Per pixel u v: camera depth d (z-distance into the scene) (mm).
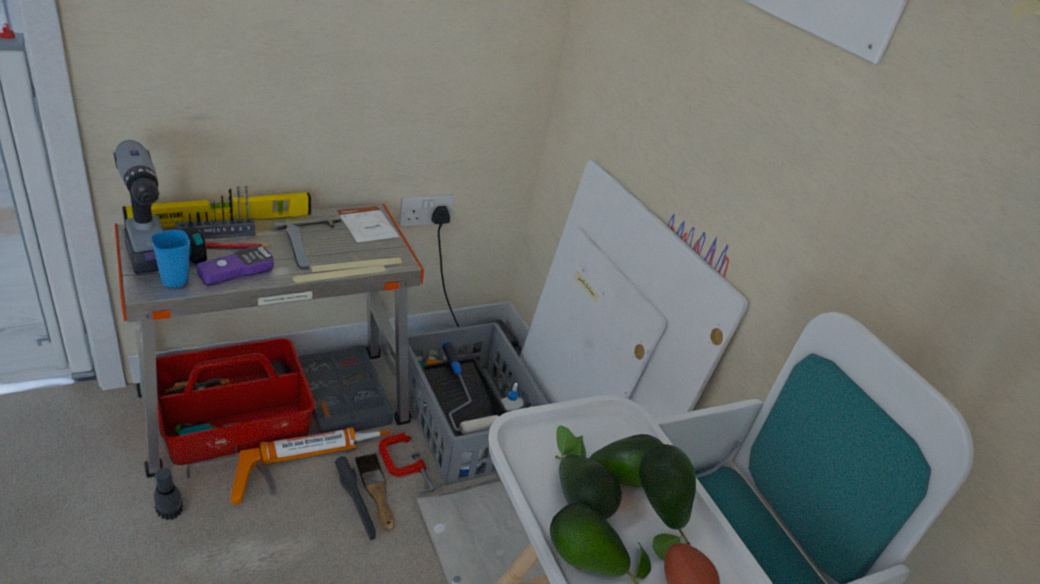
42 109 1406
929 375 1068
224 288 1467
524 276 2198
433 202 1944
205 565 1515
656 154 1567
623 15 1605
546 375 1908
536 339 1949
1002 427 981
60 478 1618
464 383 1903
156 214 1572
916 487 932
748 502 1194
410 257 1672
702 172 1447
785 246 1282
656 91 1540
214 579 1494
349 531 1642
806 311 1259
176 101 1519
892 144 1073
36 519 1528
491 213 2064
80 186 1522
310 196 1715
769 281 1326
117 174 1555
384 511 1684
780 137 1260
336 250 1645
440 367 1924
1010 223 939
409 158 1843
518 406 1895
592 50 1729
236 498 1615
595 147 1771
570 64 1821
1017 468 970
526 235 2152
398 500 1733
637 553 903
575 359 1800
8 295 2062
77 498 1586
